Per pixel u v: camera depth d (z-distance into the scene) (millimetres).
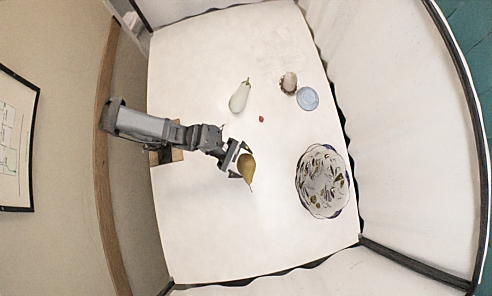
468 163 199
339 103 830
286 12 963
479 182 158
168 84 883
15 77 199
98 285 487
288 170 794
